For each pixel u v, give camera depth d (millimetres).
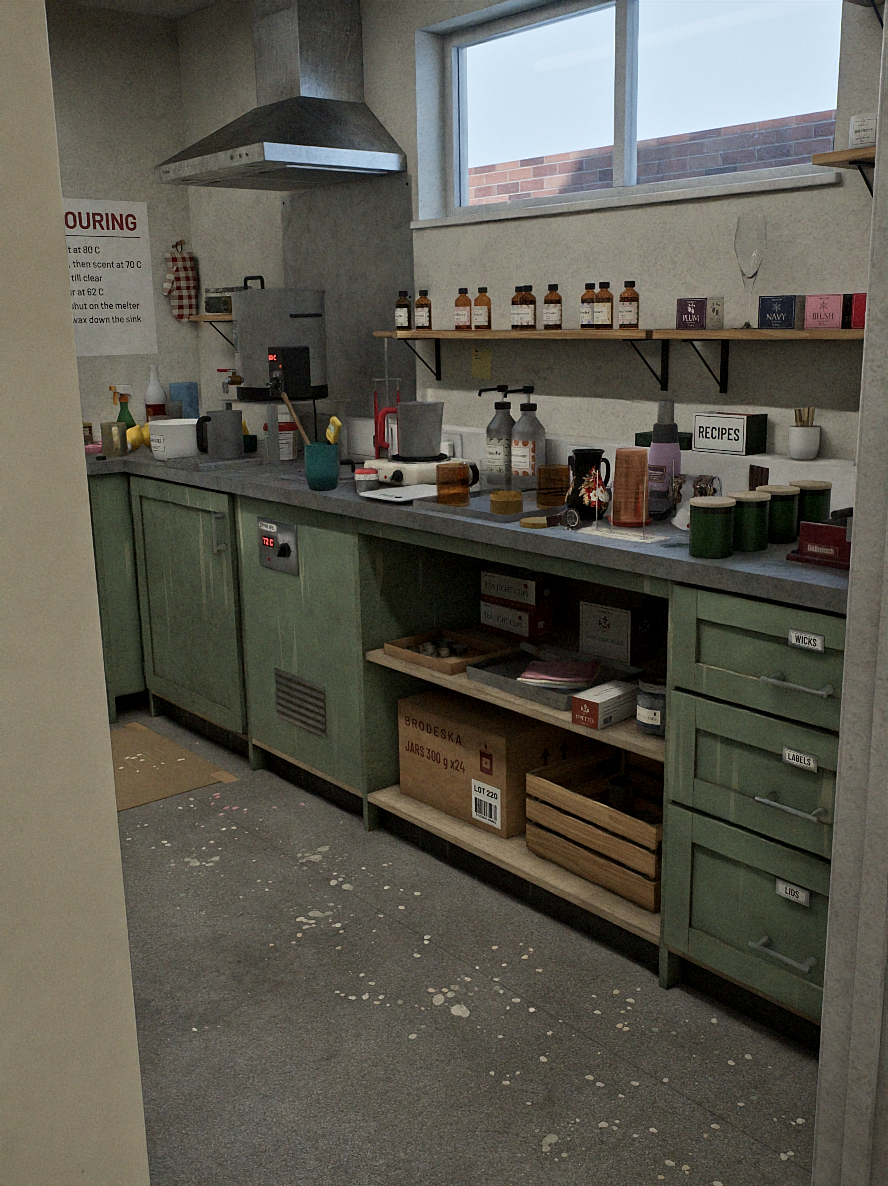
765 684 2059
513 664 2844
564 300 3144
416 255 3580
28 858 523
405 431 3125
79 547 523
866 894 1385
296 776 3494
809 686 1999
